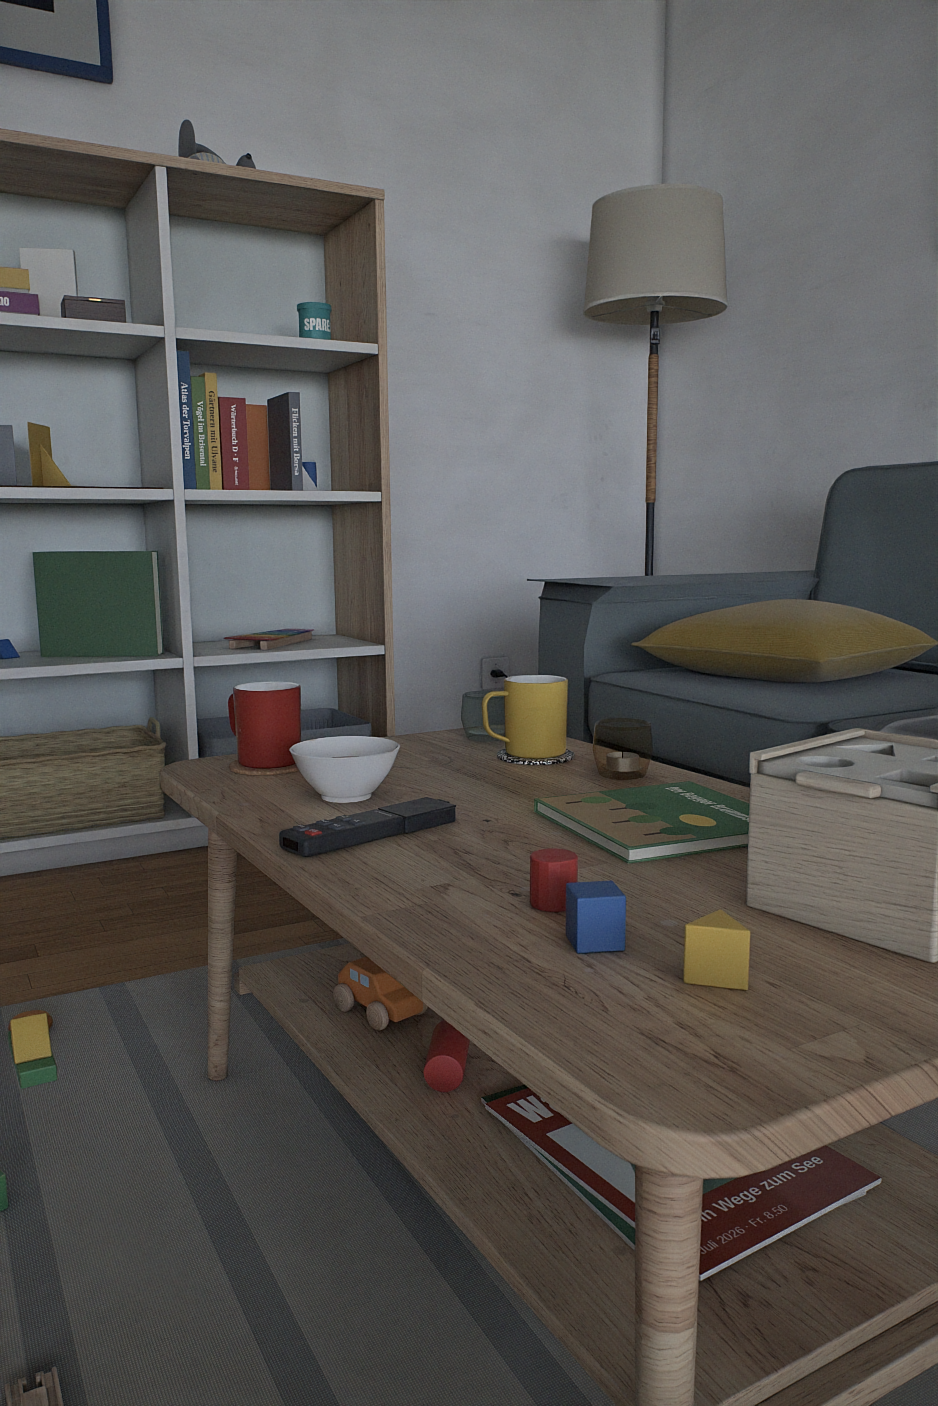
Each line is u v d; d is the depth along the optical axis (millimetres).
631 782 1213
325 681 2814
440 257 2803
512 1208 859
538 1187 886
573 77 2909
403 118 2700
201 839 2410
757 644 1779
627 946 736
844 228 2531
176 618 2322
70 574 2303
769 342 2775
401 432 2824
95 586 2307
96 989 1646
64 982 1690
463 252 2832
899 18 2350
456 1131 969
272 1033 1497
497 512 2998
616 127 2996
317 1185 1148
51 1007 1585
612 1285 771
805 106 2602
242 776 1258
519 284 2925
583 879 877
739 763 1675
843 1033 607
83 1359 910
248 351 2365
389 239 2729
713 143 2892
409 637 2925
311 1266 1022
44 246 2346
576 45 2899
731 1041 598
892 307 2431
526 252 2920
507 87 2822
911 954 712
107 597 2311
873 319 2480
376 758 1107
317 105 2593
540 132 2887
